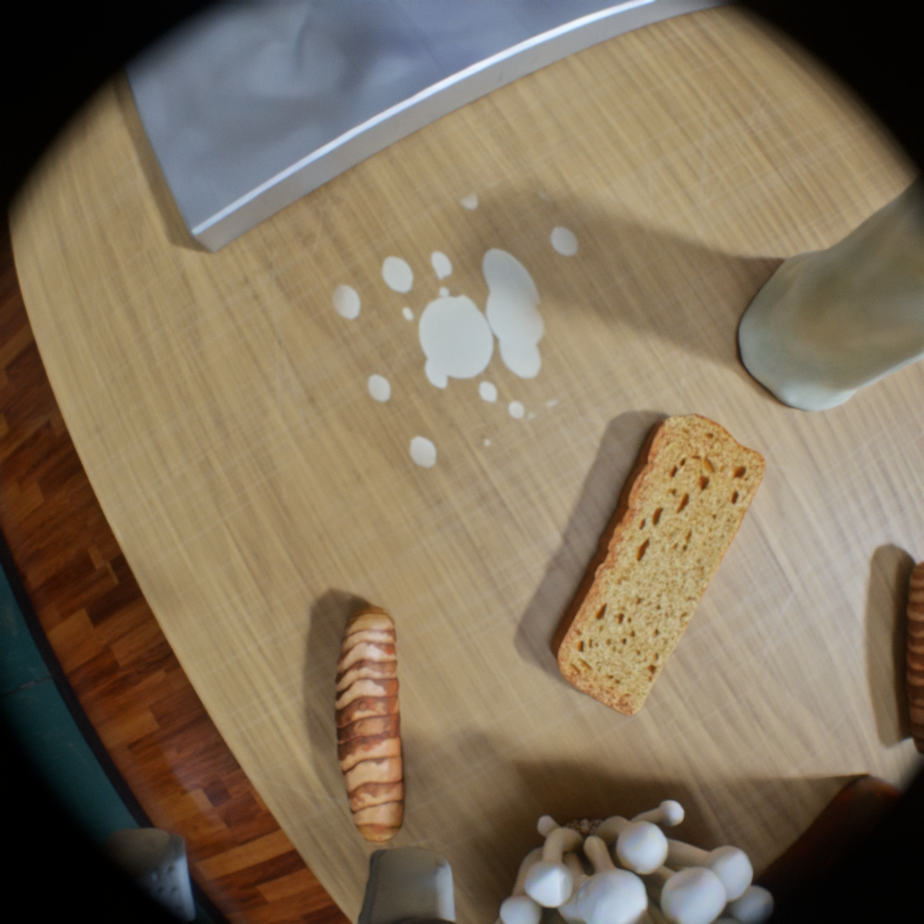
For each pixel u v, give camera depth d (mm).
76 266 191
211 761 1113
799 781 167
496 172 181
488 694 175
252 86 170
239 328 185
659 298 176
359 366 182
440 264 181
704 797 169
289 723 179
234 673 181
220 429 184
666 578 159
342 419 181
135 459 186
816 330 139
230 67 171
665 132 178
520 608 175
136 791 1123
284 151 167
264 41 170
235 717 180
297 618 180
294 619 180
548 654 174
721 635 171
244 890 1097
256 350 184
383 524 179
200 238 173
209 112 170
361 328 182
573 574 175
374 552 179
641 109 179
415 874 63
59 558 1155
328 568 180
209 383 185
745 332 167
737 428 173
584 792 172
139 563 184
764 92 176
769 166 175
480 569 177
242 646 181
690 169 177
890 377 170
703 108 178
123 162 192
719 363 174
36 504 1164
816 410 168
